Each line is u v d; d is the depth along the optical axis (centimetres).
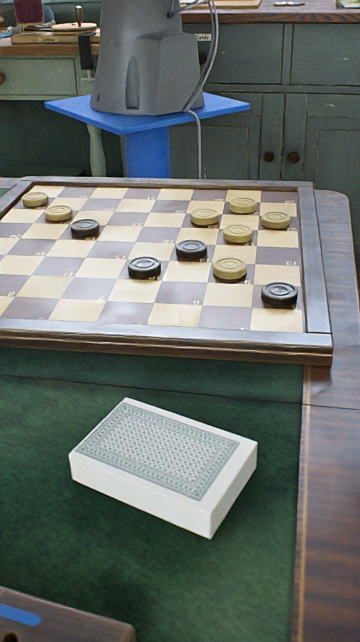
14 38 176.8
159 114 125.9
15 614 27.1
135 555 31.7
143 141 137.8
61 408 42.0
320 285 52.5
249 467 35.5
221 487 32.9
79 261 58.9
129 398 39.6
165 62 121.8
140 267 55.8
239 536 32.6
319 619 28.4
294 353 45.2
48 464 37.5
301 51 161.5
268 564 31.1
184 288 53.8
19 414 41.5
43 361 46.8
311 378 44.2
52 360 46.9
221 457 34.8
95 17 214.0
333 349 44.6
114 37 124.9
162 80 123.1
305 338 45.6
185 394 42.9
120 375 45.0
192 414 41.1
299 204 68.8
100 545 32.3
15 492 35.6
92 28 173.7
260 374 44.7
